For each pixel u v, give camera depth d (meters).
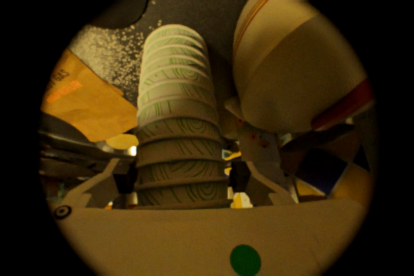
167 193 0.091
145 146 0.108
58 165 0.369
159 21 0.143
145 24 0.143
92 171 0.444
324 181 0.354
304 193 0.372
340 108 0.127
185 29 0.153
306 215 0.062
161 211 0.059
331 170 0.351
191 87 0.124
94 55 0.163
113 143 0.376
